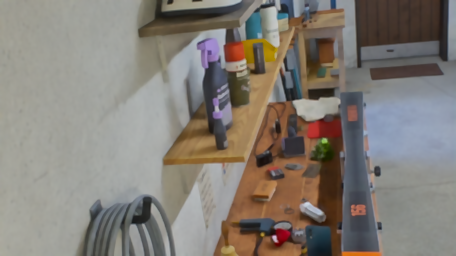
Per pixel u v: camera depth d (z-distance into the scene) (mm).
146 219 973
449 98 5197
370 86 5874
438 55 6622
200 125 1558
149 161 1281
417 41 6613
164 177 1378
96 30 1042
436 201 3496
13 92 774
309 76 5525
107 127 1068
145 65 1286
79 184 948
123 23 1170
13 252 757
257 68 1979
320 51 5872
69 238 906
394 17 6564
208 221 1766
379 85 5863
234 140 1413
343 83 5295
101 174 1033
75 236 926
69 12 943
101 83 1052
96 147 1018
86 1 1007
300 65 5320
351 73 6430
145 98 1275
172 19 1312
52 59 881
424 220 3311
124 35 1172
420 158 4099
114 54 1117
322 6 6427
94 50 1029
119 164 1115
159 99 1369
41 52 850
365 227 1519
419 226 3259
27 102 807
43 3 863
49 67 871
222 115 1453
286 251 1758
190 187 1593
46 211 843
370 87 5843
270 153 2390
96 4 1047
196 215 1640
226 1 1267
